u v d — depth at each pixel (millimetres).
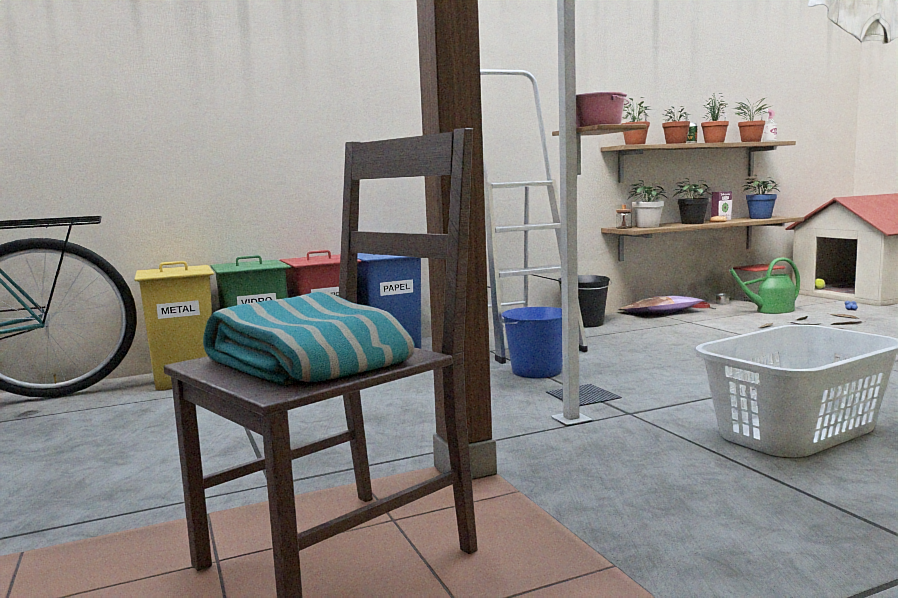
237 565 1529
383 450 2160
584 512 1704
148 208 3102
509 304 3676
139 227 3098
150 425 2480
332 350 1278
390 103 3460
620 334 3585
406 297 3263
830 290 4407
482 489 1854
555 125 3832
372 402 2639
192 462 1480
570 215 2233
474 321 1860
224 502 1842
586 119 2192
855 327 3520
